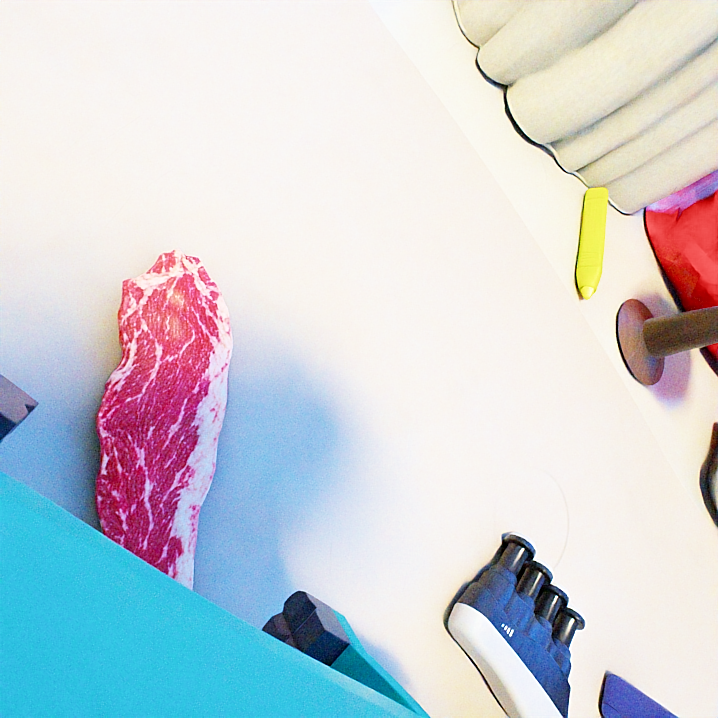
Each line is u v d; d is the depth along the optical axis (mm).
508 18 331
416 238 240
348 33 247
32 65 164
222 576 161
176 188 181
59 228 156
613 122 335
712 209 378
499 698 200
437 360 231
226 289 183
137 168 175
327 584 180
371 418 205
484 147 333
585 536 261
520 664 193
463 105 332
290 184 208
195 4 202
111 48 179
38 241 152
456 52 343
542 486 250
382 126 244
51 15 171
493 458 236
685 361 428
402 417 213
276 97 214
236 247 189
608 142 345
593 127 346
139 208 172
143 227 172
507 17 330
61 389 148
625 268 401
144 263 170
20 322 145
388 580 193
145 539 143
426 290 236
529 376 262
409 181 246
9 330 143
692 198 402
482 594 197
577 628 229
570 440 269
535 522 242
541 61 324
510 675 190
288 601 108
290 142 213
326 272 208
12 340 143
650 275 425
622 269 398
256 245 194
